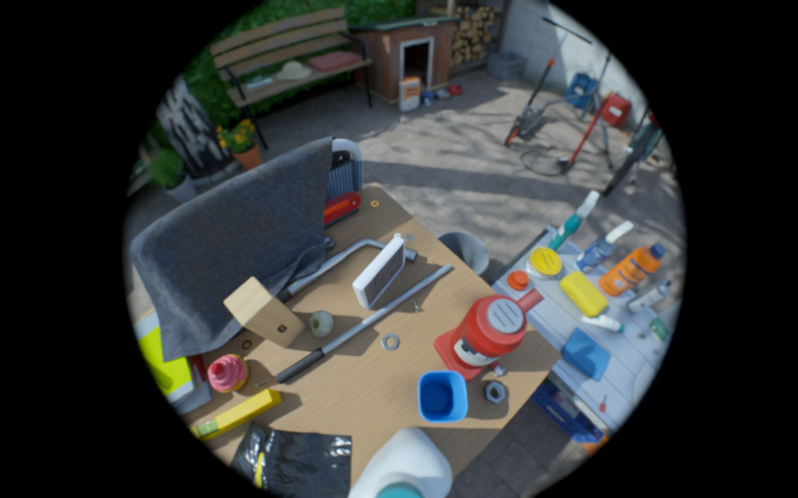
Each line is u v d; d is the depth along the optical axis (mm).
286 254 515
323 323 424
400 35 1954
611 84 2298
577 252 869
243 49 1704
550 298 766
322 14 1906
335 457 339
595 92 2104
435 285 509
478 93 2677
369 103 2400
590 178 1870
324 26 1979
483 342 284
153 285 373
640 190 1816
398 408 384
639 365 630
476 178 1832
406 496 150
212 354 421
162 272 363
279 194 453
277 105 2483
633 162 1233
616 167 1976
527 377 408
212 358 417
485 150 2036
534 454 888
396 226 597
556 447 895
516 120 1892
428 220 1596
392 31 1886
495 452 903
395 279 516
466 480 847
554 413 913
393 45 1984
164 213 1638
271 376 406
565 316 731
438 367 420
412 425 369
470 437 358
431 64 2359
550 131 2254
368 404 387
